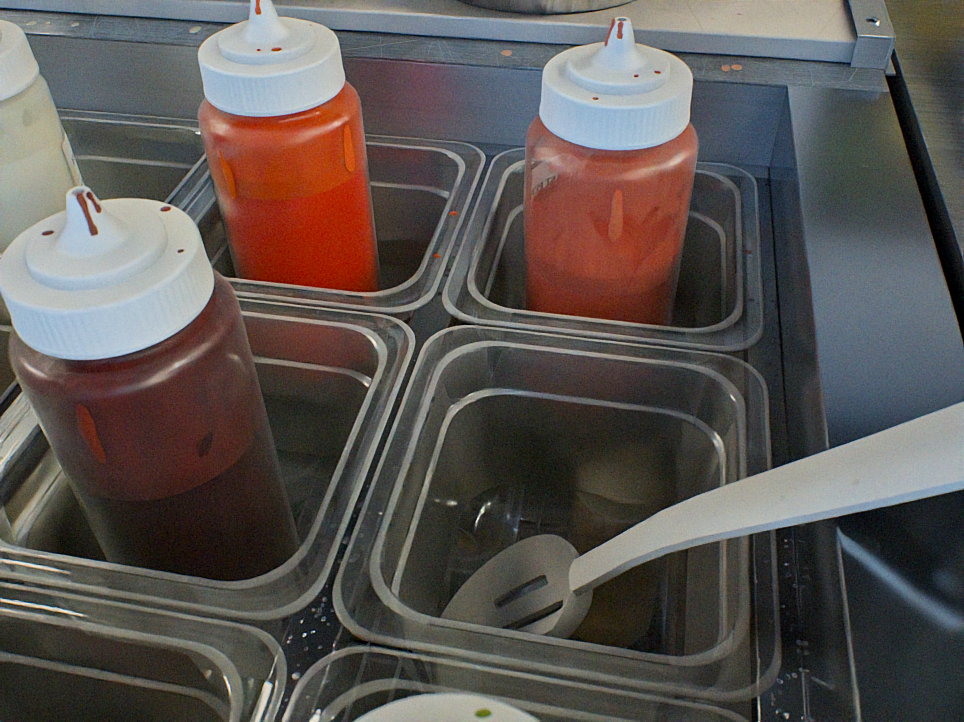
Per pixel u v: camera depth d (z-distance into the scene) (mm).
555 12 566
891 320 366
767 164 559
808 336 373
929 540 286
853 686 252
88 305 303
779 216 491
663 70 416
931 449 277
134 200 351
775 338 439
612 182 419
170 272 316
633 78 410
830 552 294
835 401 332
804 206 429
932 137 475
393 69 566
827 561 297
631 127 408
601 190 422
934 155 461
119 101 622
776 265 481
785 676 309
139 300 307
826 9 568
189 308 327
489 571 422
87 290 309
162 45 586
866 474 287
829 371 344
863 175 448
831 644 280
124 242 319
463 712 199
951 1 611
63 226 328
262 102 441
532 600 404
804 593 324
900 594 271
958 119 489
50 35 598
